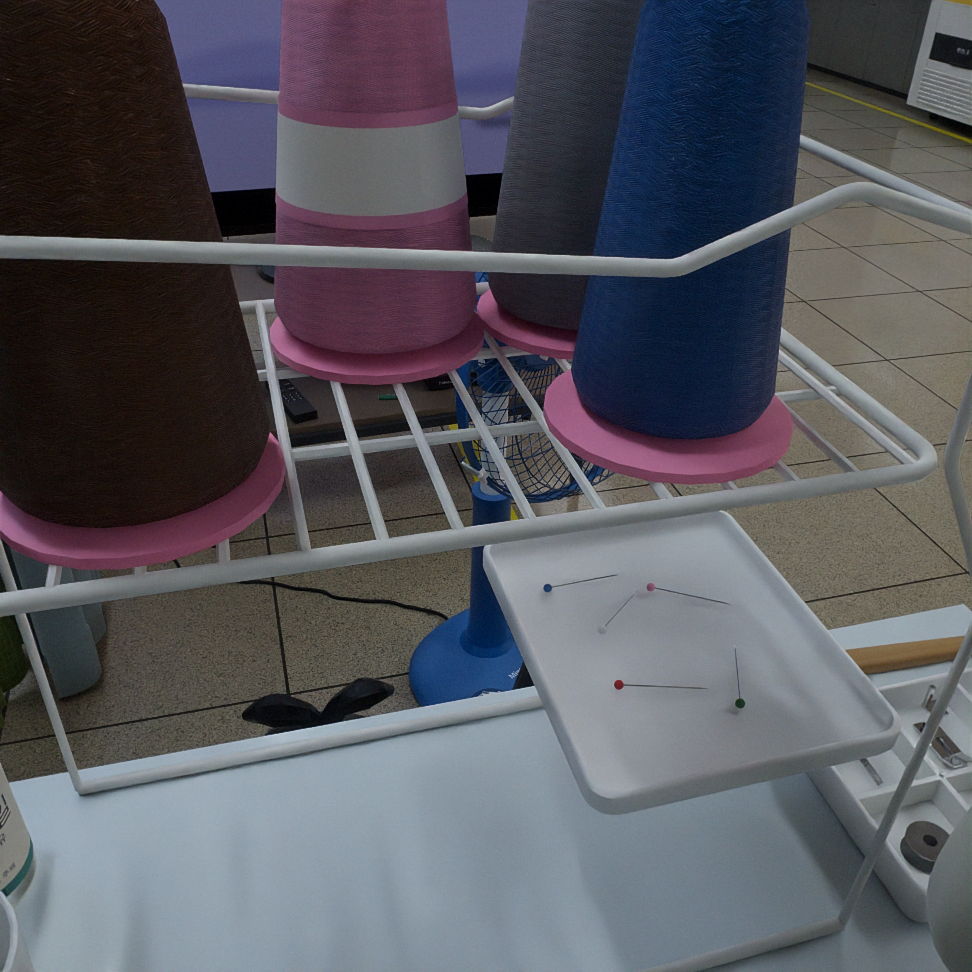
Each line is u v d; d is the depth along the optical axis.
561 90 0.263
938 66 5.142
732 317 0.222
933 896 0.203
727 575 0.409
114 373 0.184
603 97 0.261
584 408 0.255
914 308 2.959
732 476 0.237
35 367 0.182
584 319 0.245
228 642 1.606
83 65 0.161
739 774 0.309
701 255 0.193
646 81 0.206
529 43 0.267
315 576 1.762
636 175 0.215
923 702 0.464
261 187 1.601
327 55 0.239
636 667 0.360
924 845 0.405
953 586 1.785
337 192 0.253
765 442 0.246
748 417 0.239
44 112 0.161
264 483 0.224
